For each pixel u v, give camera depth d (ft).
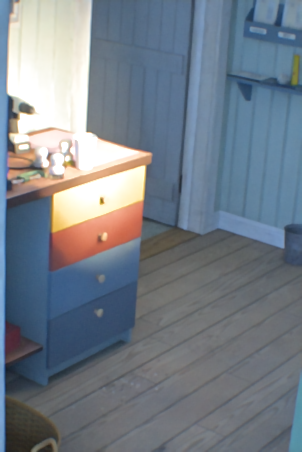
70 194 12.234
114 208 13.046
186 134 18.218
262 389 13.259
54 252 12.286
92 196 12.600
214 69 17.515
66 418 12.253
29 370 13.054
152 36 18.013
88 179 12.384
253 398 13.018
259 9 17.244
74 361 13.575
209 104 17.739
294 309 15.733
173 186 18.527
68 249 12.495
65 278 12.604
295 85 16.891
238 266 17.271
